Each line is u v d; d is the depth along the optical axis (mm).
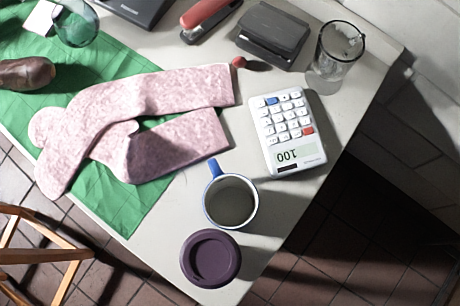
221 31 698
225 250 484
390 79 736
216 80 666
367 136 1038
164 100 658
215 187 573
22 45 714
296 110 636
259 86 666
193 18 642
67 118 651
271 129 626
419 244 1249
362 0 596
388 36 620
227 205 607
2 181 1399
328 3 641
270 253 591
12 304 1261
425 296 1213
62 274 1296
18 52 710
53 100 675
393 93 772
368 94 655
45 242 1329
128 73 682
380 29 628
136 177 618
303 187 617
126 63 688
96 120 648
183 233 605
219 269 479
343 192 1341
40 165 636
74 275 1179
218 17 698
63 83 683
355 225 1306
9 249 758
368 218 1310
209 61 683
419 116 767
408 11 538
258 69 675
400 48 613
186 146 635
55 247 1323
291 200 612
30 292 1275
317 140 618
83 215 1354
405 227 1292
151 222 611
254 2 714
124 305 1260
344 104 652
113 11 705
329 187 1347
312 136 621
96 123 646
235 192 612
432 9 494
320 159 608
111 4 703
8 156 1431
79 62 694
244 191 612
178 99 657
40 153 649
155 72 675
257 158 633
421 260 1253
